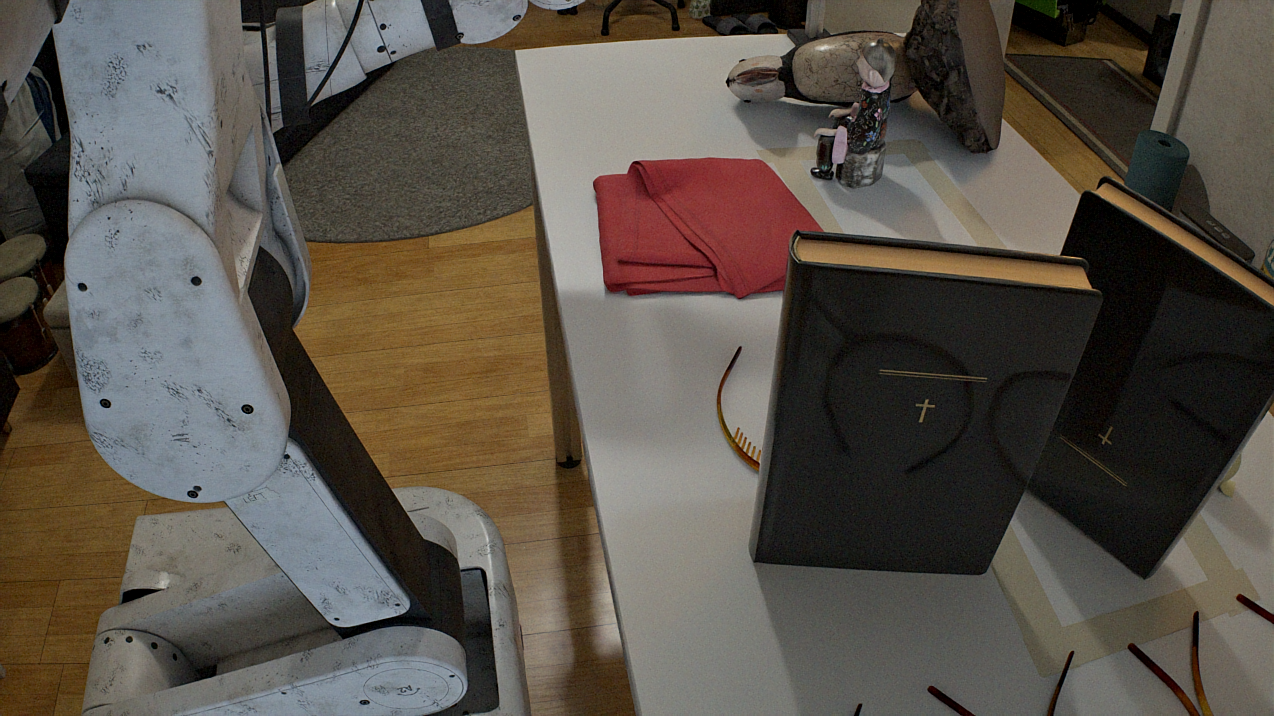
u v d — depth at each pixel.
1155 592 0.540
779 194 0.867
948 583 0.555
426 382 1.879
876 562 0.557
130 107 0.473
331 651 0.859
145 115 0.480
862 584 0.557
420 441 1.751
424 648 0.856
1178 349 0.459
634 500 0.610
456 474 1.688
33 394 1.831
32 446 1.705
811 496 0.521
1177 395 0.471
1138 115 3.004
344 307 2.072
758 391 0.691
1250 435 0.444
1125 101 3.094
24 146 2.002
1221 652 0.498
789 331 0.441
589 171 0.942
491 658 1.156
